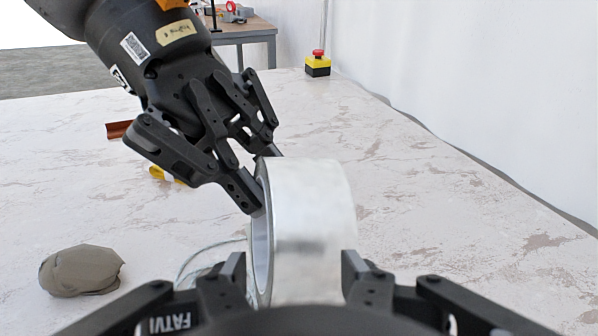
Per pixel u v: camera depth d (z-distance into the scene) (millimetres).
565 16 578
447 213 633
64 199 651
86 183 692
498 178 726
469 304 109
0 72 3858
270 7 2356
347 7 1137
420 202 658
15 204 638
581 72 566
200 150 236
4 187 679
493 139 746
